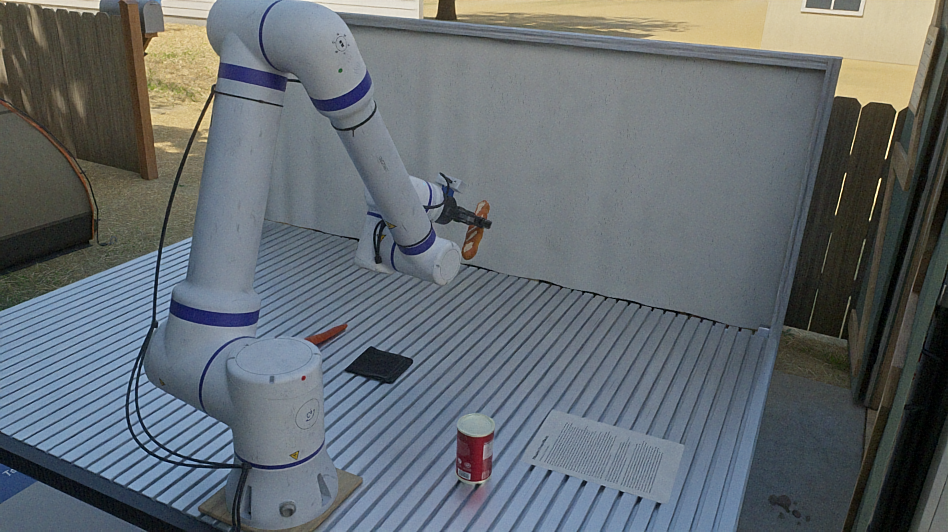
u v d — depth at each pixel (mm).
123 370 1767
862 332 3217
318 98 1278
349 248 2556
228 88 1280
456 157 2361
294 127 2599
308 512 1309
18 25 5961
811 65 1816
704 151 2032
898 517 1806
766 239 2032
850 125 3451
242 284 1354
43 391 1670
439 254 1600
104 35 5542
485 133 2294
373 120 1351
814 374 3483
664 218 2136
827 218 3623
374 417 1638
